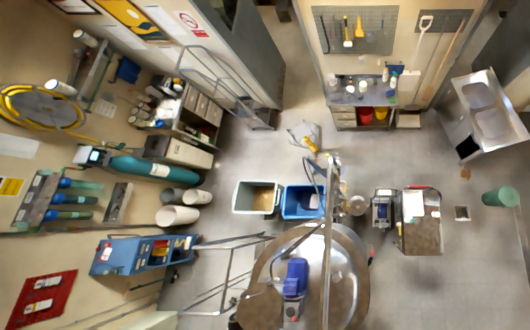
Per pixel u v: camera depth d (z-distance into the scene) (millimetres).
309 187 2736
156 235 2652
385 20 1852
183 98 2595
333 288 1354
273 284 1240
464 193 3093
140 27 1952
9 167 1591
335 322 1325
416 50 2143
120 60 2288
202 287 2779
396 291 2735
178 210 2712
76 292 1964
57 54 1835
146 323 2385
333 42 2092
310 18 1855
